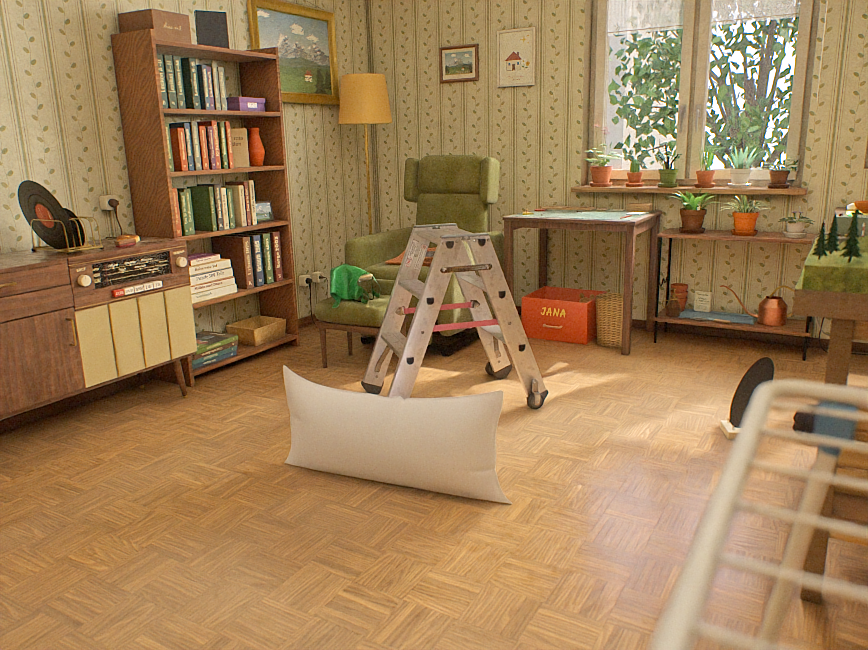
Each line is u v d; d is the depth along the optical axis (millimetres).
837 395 646
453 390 3300
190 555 2020
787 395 666
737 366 3541
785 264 3812
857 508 1707
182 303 3171
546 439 2737
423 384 3392
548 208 4261
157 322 3065
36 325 2600
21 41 2855
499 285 2905
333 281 3503
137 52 3116
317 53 4369
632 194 4145
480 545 2032
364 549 2027
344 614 1750
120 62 3186
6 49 2809
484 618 1722
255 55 3577
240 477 2487
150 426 2964
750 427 566
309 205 4463
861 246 1620
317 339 4222
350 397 2390
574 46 4129
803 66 3656
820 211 3674
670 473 2437
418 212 4332
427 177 4262
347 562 1966
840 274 1513
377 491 2362
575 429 2824
